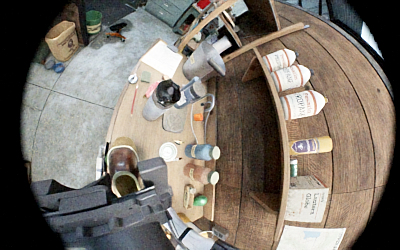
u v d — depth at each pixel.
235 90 0.592
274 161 0.341
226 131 0.573
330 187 0.132
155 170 0.051
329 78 0.186
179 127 0.474
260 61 0.319
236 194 0.417
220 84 0.712
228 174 0.488
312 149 0.181
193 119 0.596
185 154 0.503
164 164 0.056
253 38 0.552
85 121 0.480
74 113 0.378
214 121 0.633
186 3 0.953
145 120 0.362
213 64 0.293
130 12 0.681
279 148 0.340
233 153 0.503
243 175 0.426
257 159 0.400
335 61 0.145
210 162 0.572
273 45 0.420
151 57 0.394
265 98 0.435
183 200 0.417
